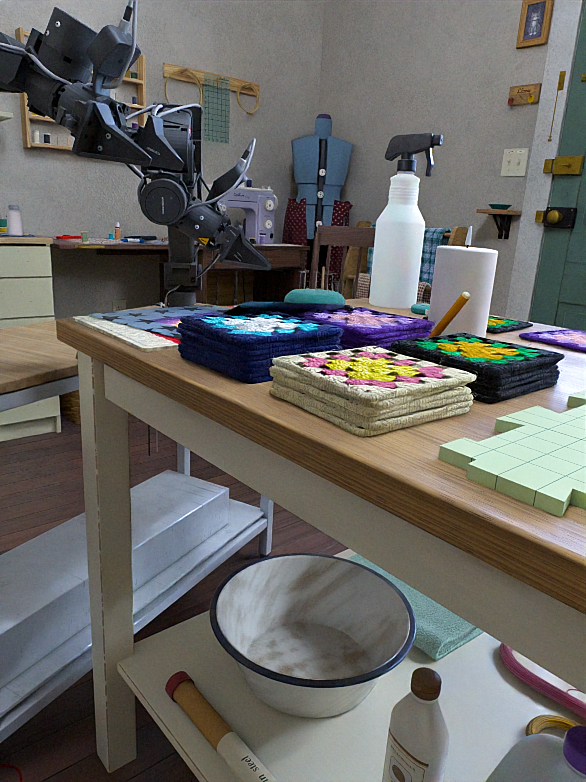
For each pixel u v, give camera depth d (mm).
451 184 2860
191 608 1432
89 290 2859
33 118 2463
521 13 2470
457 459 402
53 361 928
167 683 879
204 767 783
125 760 1019
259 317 671
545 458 399
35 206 2610
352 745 827
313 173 3139
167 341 708
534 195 2541
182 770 1019
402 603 960
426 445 438
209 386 553
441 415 495
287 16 3170
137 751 1050
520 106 2552
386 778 723
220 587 974
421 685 664
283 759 800
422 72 2892
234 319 643
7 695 965
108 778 998
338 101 3326
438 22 2788
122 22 681
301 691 816
